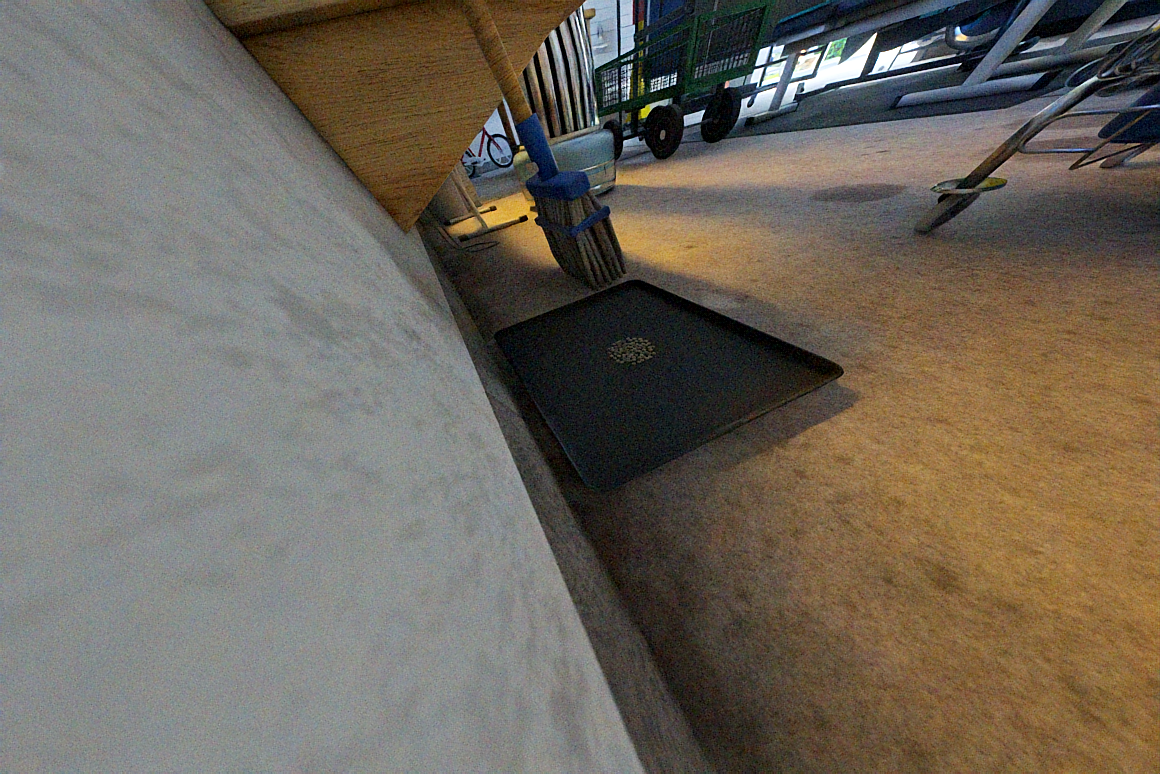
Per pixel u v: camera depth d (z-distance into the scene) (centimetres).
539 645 6.8
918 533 17.3
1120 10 153.6
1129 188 39.1
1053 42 152.0
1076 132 57.1
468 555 6.6
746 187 77.3
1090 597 14.2
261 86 20.1
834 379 24.1
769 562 17.8
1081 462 18.2
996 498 17.8
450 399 12.5
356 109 29.4
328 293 8.9
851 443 22.1
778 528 19.0
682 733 12.2
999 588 15.0
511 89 26.8
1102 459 18.1
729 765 12.9
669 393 29.2
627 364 33.9
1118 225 34.0
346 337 8.1
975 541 16.5
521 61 31.5
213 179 7.4
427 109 31.6
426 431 8.7
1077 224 35.8
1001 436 20.2
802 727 13.2
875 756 12.3
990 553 16.0
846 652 14.5
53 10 6.2
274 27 23.5
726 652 15.4
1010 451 19.4
